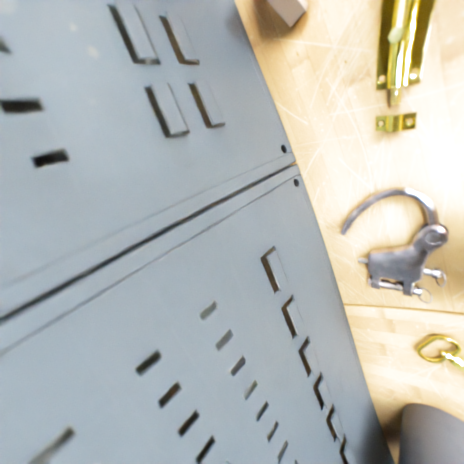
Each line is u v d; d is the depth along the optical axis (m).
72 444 0.106
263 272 0.209
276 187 0.236
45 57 0.117
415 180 0.202
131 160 0.142
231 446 0.165
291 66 0.226
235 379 0.175
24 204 0.105
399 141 0.198
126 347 0.128
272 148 0.238
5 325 0.096
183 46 0.171
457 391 0.258
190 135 0.174
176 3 0.178
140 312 0.136
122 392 0.123
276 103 0.253
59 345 0.107
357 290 0.286
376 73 0.187
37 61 0.114
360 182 0.234
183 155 0.168
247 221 0.203
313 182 0.266
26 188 0.106
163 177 0.156
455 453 0.249
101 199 0.129
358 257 0.268
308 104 0.233
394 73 0.173
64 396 0.106
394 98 0.181
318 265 0.271
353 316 0.305
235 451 0.167
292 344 0.225
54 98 0.117
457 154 0.178
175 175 0.162
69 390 0.108
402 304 0.256
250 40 0.239
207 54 0.194
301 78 0.226
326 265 0.284
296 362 0.227
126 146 0.141
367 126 0.209
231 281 0.184
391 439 0.356
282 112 0.253
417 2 0.159
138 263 0.138
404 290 0.234
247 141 0.214
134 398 0.126
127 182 0.140
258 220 0.212
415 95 0.178
